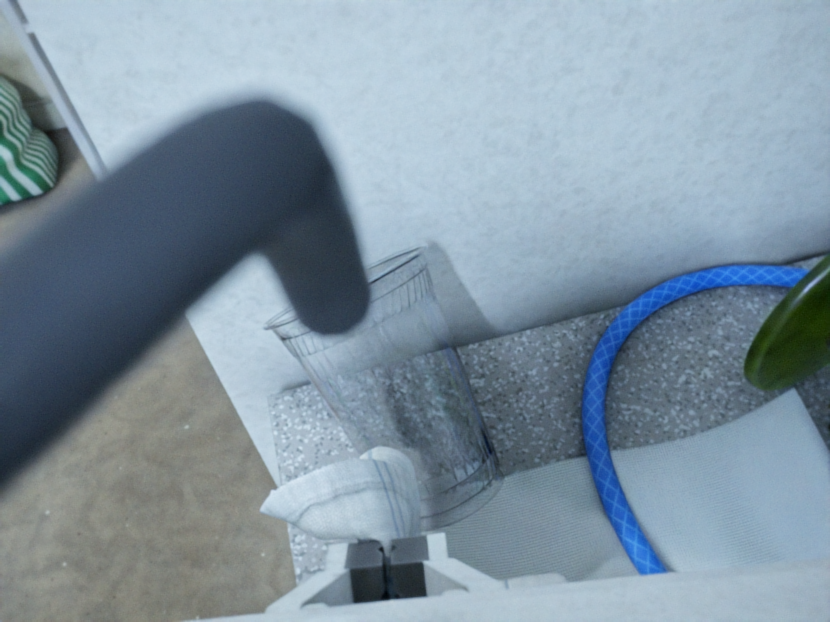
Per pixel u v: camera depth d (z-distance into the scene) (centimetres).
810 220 51.8
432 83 34.3
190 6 28.6
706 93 39.3
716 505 41.9
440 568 17.3
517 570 40.5
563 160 40.6
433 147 37.5
